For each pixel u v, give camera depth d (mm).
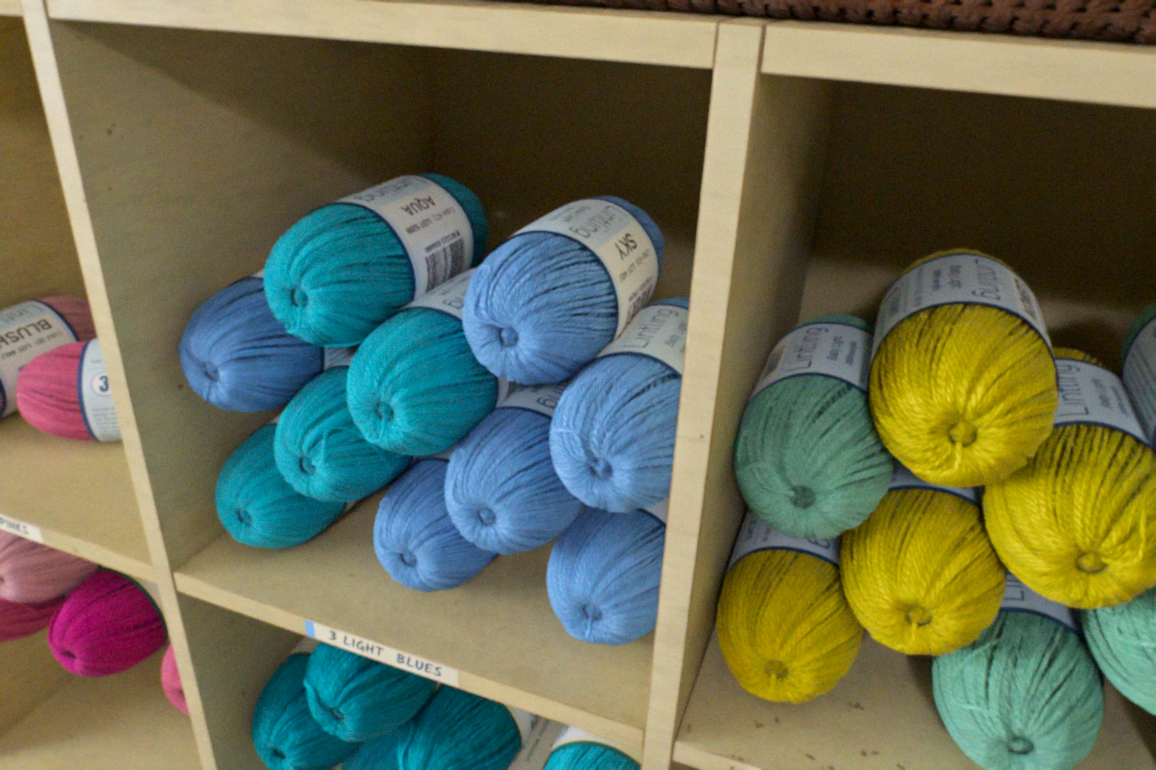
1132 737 449
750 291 376
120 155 442
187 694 592
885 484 402
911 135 598
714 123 300
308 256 441
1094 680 399
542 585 542
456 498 446
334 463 473
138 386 483
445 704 608
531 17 309
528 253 420
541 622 511
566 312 411
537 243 430
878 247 638
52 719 843
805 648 420
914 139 599
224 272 530
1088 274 594
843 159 621
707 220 316
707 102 640
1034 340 359
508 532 440
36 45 398
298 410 481
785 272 506
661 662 416
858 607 409
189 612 560
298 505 528
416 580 499
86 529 573
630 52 302
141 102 448
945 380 341
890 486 425
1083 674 395
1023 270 608
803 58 282
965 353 344
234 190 525
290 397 508
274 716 610
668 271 708
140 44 440
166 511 523
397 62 663
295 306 455
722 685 472
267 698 624
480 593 533
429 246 496
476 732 597
